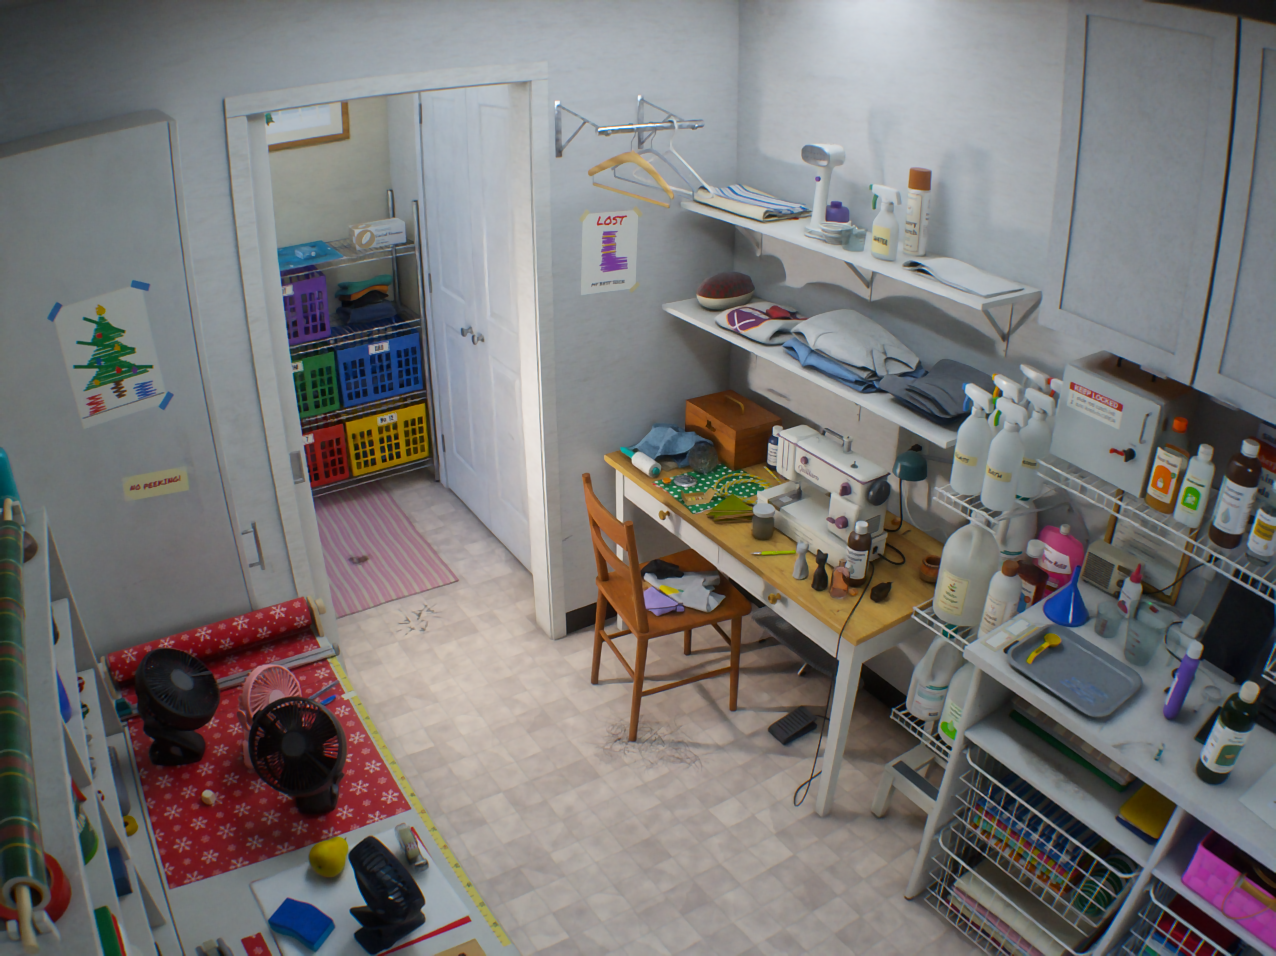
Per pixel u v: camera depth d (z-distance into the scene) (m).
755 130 3.079
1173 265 1.617
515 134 2.836
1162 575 2.119
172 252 1.817
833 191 2.848
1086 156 1.724
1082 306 1.841
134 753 1.745
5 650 0.968
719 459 3.280
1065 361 2.268
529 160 2.799
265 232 2.483
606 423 3.347
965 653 2.032
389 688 3.320
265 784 1.707
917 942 2.295
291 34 2.253
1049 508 2.281
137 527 1.994
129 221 1.737
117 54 2.012
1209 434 1.931
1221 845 1.671
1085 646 1.981
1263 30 1.273
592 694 3.314
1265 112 1.335
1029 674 1.895
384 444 4.497
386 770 1.766
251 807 1.647
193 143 2.230
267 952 1.344
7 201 1.564
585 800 2.851
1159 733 1.713
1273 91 1.306
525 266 2.996
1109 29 1.571
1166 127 1.537
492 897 2.491
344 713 1.912
